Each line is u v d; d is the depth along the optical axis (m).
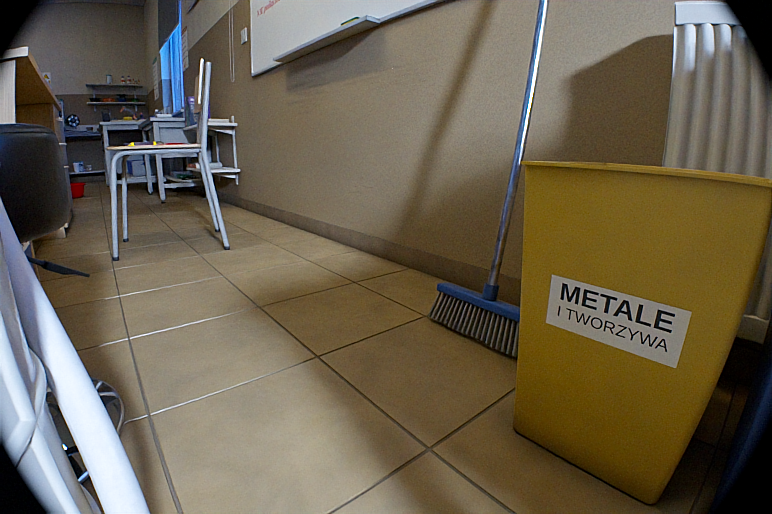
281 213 2.231
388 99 1.351
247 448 0.526
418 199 1.312
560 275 0.458
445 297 0.920
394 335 0.878
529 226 0.477
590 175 0.404
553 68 0.871
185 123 2.920
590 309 0.436
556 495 0.446
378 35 1.336
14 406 0.140
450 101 1.135
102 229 2.019
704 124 0.579
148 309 0.989
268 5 1.960
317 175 1.840
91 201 3.244
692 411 0.360
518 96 0.958
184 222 2.226
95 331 0.850
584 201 0.416
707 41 0.542
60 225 0.447
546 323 0.487
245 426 0.572
